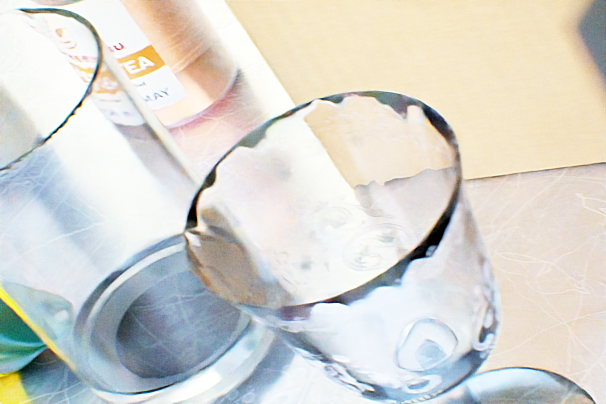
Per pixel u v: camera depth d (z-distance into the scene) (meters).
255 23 0.590
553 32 0.567
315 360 0.466
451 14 0.569
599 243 0.595
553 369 0.565
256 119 0.720
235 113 0.728
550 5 0.557
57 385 0.657
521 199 0.625
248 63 0.749
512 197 0.627
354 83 0.607
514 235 0.614
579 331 0.572
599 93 0.588
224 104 0.736
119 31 0.692
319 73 0.606
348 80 0.606
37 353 0.650
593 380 0.556
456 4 0.565
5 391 0.667
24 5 0.858
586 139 0.609
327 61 0.600
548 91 0.592
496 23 0.569
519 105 0.600
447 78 0.596
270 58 0.604
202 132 0.729
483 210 0.629
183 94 0.722
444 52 0.585
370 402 0.588
